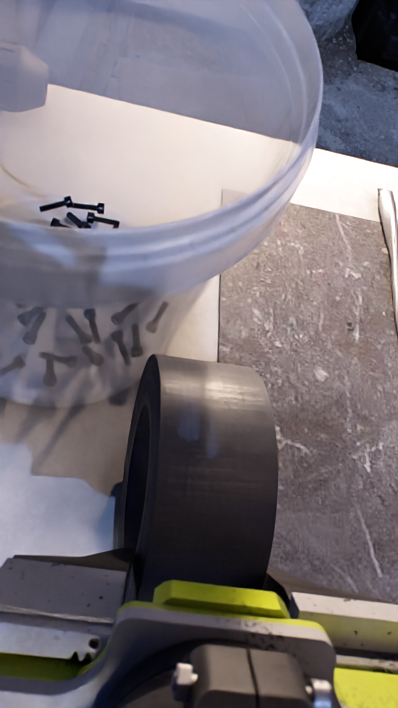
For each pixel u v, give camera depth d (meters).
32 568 0.159
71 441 0.315
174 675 0.093
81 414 0.323
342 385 0.377
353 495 0.345
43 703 0.122
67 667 0.133
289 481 0.337
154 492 0.193
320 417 0.362
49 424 0.315
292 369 0.371
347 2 1.710
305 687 0.094
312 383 0.371
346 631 0.160
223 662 0.096
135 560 0.217
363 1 1.997
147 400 0.251
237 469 0.202
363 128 1.683
